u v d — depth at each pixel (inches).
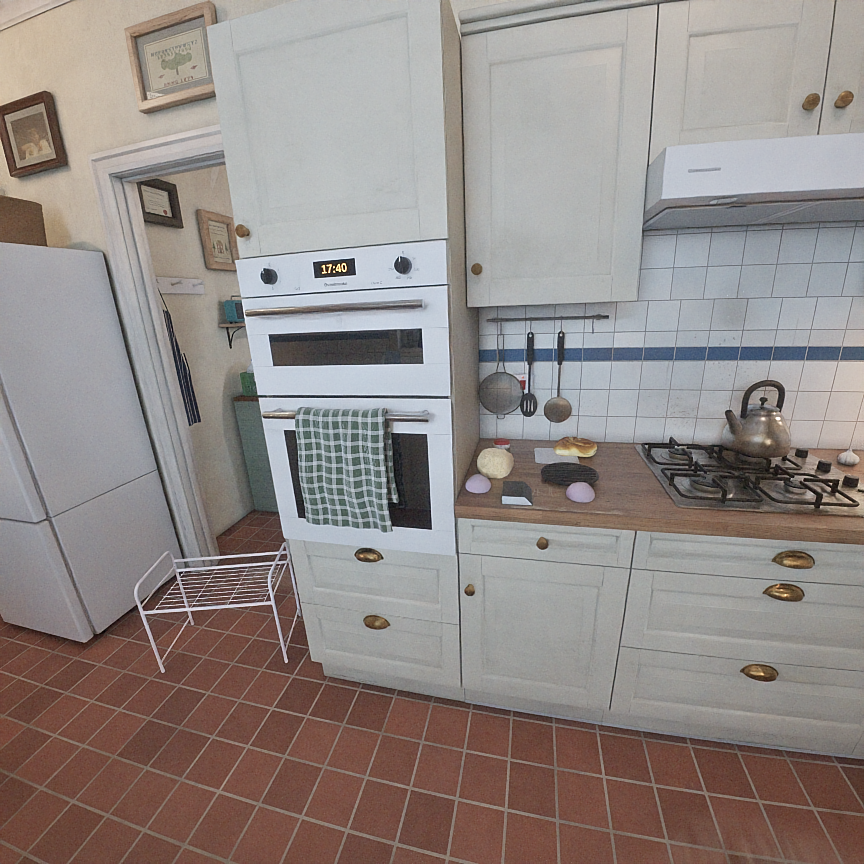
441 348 40.47
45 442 64.09
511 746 53.00
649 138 40.34
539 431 64.60
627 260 43.82
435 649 54.63
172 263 91.67
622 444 61.37
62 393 66.44
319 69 35.91
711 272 52.43
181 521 89.27
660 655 46.67
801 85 35.64
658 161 37.37
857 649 41.21
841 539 36.51
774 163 33.75
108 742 54.70
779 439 48.00
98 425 72.69
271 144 38.98
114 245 71.66
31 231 64.23
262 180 40.40
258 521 115.93
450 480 44.81
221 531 110.05
